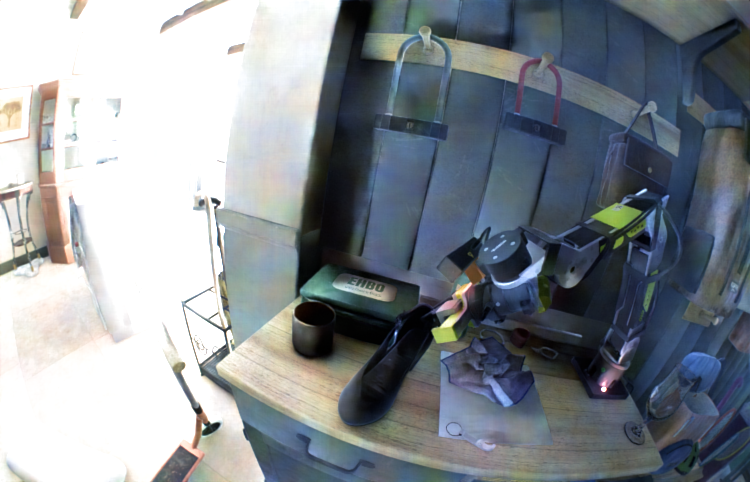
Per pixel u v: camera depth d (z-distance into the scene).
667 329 0.446
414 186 0.593
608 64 0.348
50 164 1.132
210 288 1.073
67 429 0.390
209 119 3.238
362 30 0.506
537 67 0.417
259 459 0.509
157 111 5.627
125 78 1.667
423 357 0.500
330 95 0.535
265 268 0.667
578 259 0.275
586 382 0.419
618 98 0.365
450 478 0.305
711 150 0.227
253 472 0.701
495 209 0.551
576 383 0.434
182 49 2.177
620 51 0.319
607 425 0.304
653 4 0.172
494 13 0.403
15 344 0.447
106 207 0.847
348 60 0.542
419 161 0.573
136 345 1.054
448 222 0.593
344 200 0.654
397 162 0.588
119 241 0.963
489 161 0.525
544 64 0.370
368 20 0.493
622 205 0.301
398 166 0.590
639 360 0.502
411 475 0.327
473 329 0.621
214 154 3.499
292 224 0.600
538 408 0.374
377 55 0.516
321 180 0.629
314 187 0.606
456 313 0.354
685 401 0.360
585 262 0.277
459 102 0.505
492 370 0.451
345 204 0.656
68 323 0.882
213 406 0.933
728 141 0.165
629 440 0.252
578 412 0.352
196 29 2.120
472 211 0.569
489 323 0.645
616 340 0.390
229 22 2.111
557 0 0.332
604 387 0.393
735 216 0.176
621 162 0.357
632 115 0.360
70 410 0.476
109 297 0.940
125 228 0.986
